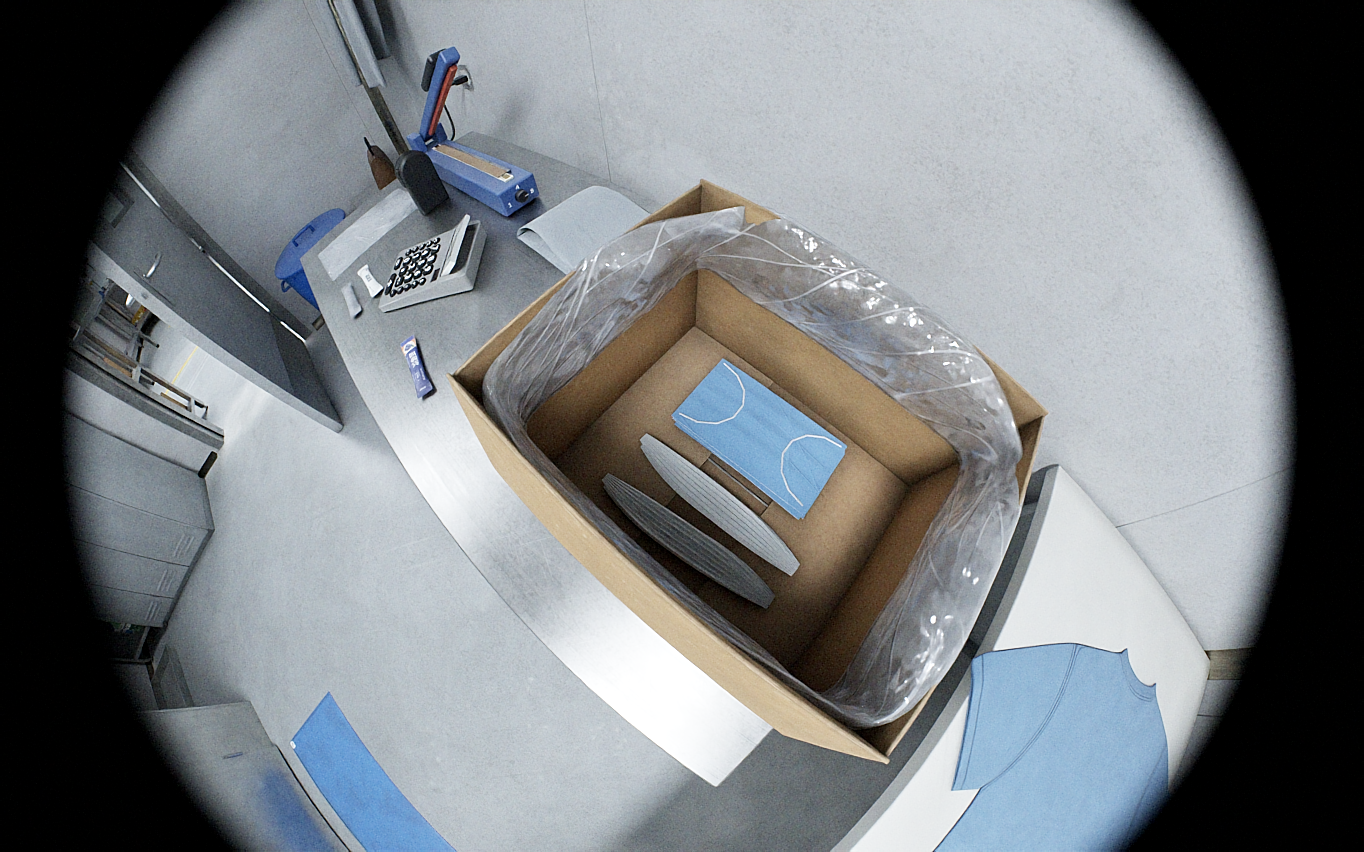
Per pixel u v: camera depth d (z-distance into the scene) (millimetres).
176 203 573
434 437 436
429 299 523
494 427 203
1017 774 247
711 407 418
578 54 465
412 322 511
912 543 297
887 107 290
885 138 321
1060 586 343
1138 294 209
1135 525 338
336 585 1057
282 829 448
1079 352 306
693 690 330
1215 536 206
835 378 369
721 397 422
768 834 770
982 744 274
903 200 365
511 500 406
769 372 447
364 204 675
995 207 287
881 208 394
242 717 696
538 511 268
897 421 344
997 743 271
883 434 374
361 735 839
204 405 1348
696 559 357
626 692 329
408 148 1354
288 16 490
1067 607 331
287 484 1205
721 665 189
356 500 1190
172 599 846
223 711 628
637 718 318
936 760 278
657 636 352
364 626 1008
